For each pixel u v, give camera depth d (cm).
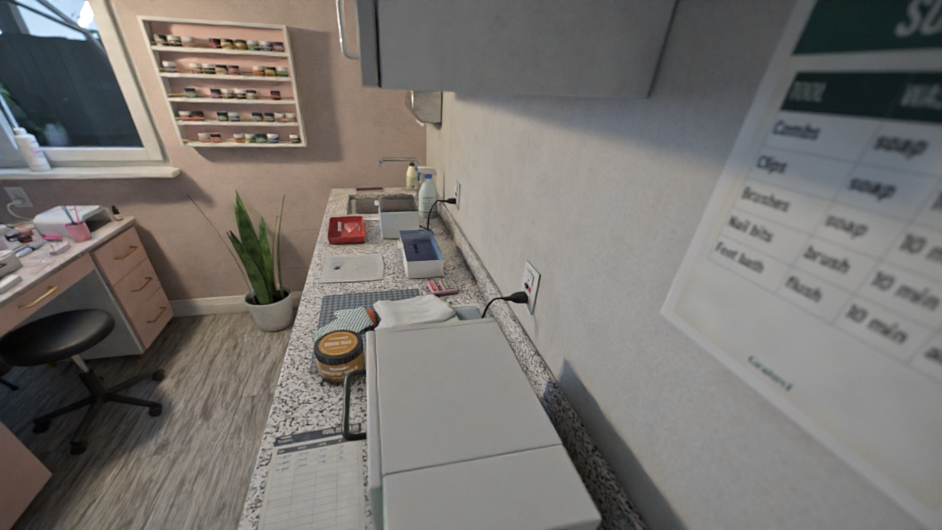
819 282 25.9
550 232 68.5
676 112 38.7
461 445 44.7
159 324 207.6
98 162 182.4
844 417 25.1
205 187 195.6
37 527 124.2
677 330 40.7
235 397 176.4
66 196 184.5
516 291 87.8
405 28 33.7
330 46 174.0
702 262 35.1
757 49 30.3
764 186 29.1
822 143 25.2
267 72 169.0
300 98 182.8
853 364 24.4
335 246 138.1
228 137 184.6
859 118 23.2
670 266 41.0
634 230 46.3
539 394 75.1
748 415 33.4
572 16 36.0
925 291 20.9
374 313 99.9
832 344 25.5
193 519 128.1
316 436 65.7
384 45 34.0
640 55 39.3
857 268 23.8
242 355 202.4
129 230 188.3
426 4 33.1
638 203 45.2
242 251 186.0
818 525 28.5
